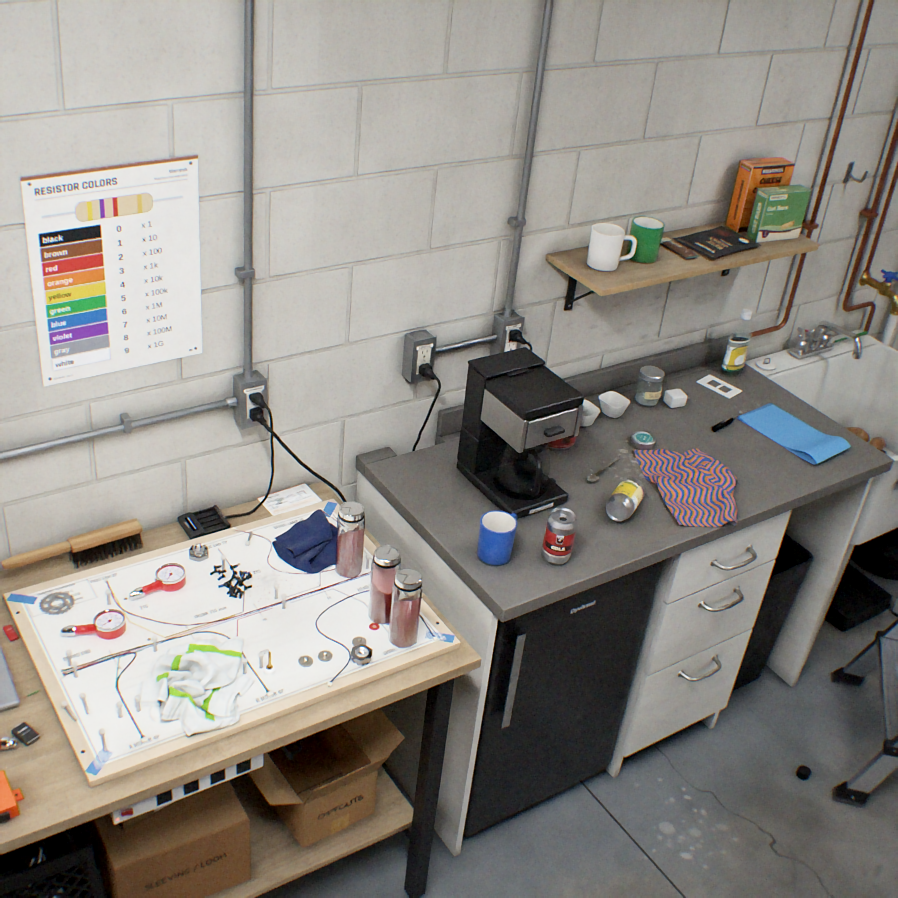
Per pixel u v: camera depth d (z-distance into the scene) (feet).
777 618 11.022
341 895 9.054
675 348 10.766
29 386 7.249
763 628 10.968
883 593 12.673
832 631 12.338
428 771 8.151
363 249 8.158
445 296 8.822
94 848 7.268
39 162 6.528
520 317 9.201
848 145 10.632
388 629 7.594
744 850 9.767
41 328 7.076
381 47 7.379
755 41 9.231
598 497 8.979
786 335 11.693
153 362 7.665
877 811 10.244
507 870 9.401
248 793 8.845
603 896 9.260
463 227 8.563
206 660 6.916
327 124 7.459
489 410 8.476
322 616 7.641
